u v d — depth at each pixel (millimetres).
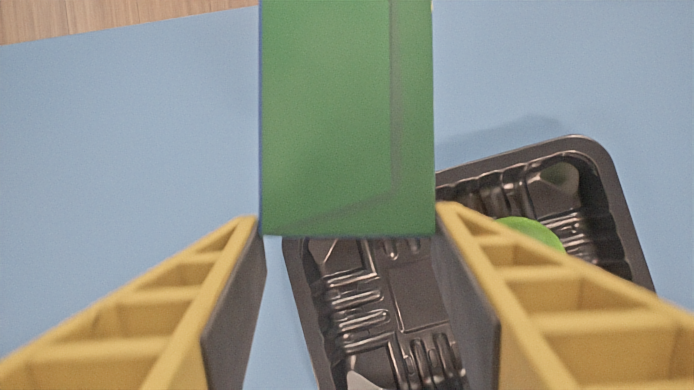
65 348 68
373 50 112
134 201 371
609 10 359
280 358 355
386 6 112
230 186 367
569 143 324
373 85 111
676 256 344
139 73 378
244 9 376
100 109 378
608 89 355
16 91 383
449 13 366
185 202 368
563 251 300
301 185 111
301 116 112
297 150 112
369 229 110
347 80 112
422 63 112
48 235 373
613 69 356
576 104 356
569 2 362
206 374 72
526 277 79
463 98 361
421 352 345
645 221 347
